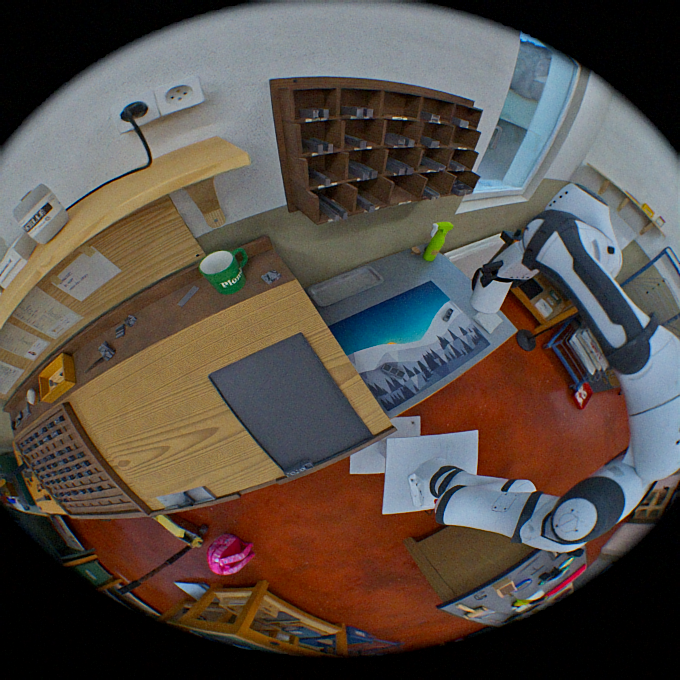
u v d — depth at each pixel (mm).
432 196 489
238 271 462
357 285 839
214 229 447
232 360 477
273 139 308
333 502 1165
